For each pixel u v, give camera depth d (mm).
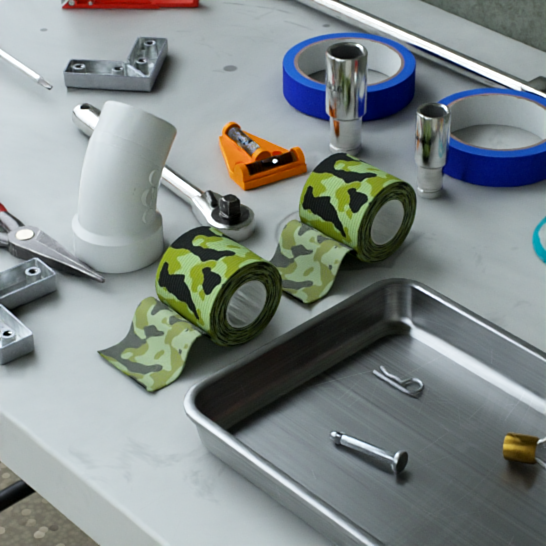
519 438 807
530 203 1031
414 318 912
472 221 1014
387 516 785
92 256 966
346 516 785
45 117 1135
